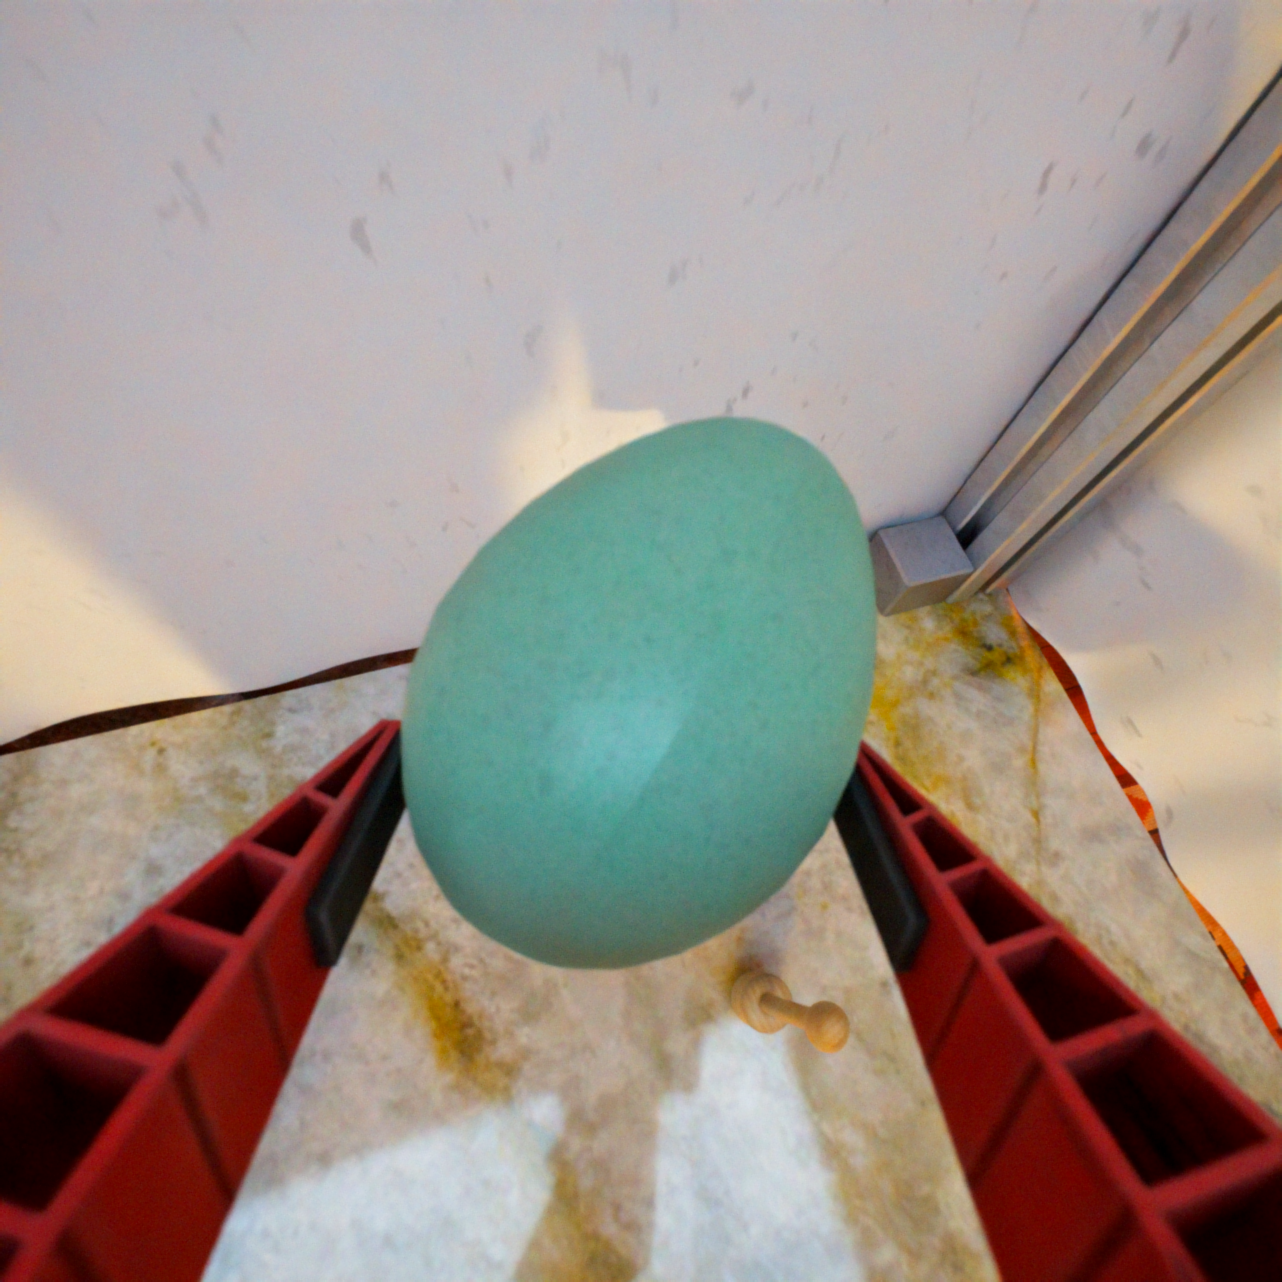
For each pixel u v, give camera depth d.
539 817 0.062
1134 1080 0.056
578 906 0.065
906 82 0.153
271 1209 0.229
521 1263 0.228
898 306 0.218
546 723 0.062
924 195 0.182
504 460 0.224
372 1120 0.242
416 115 0.130
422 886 0.278
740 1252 0.233
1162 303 0.219
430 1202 0.233
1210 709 0.274
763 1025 0.242
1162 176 0.194
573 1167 0.240
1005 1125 0.054
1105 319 0.233
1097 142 0.181
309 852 0.065
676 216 0.163
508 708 0.063
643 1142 0.245
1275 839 0.260
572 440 0.224
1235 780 0.277
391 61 0.121
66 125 0.119
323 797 0.073
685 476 0.072
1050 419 0.266
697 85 0.139
